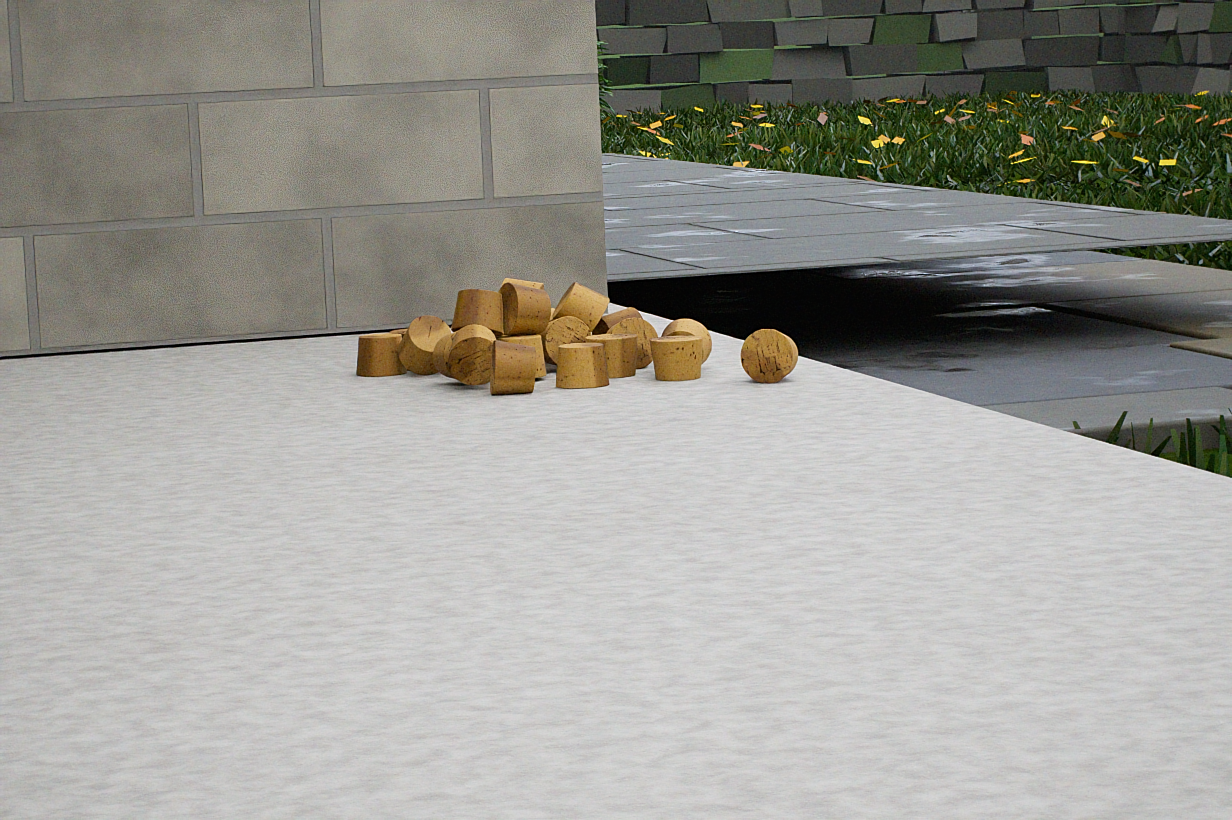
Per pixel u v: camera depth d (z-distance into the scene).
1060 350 3.988
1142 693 1.448
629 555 1.885
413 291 3.359
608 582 1.797
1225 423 3.241
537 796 1.304
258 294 3.311
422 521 2.051
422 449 2.405
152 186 3.265
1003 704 1.438
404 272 3.354
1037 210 4.853
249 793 1.330
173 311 3.286
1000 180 8.474
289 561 1.916
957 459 2.228
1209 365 3.735
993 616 1.647
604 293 3.422
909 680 1.499
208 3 3.259
